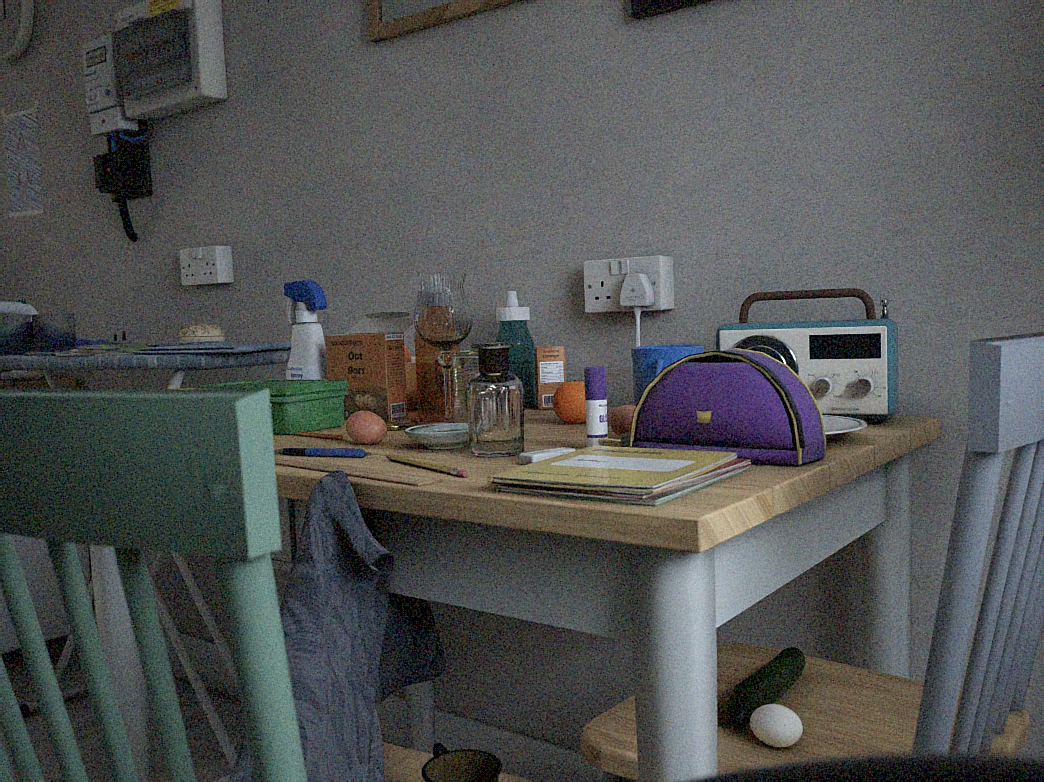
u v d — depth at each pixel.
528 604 0.892
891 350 1.207
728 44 1.433
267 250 2.129
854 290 1.252
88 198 2.564
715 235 1.473
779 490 0.844
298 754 0.537
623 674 1.649
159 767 1.979
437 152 1.801
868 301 1.245
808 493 0.900
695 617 0.783
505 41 1.682
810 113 1.367
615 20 1.545
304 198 2.039
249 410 0.481
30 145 2.727
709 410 0.972
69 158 2.605
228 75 2.158
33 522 0.548
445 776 0.862
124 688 1.338
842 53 1.333
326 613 0.902
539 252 1.678
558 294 1.661
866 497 1.181
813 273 1.385
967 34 1.235
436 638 1.063
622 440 1.055
